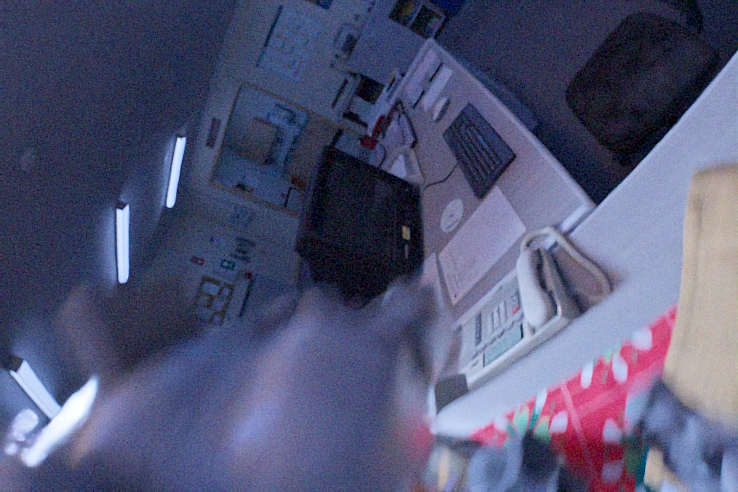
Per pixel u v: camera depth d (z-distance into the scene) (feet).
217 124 17.431
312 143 26.931
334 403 0.181
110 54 6.140
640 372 0.543
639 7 4.381
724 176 0.413
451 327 0.368
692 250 0.448
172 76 10.338
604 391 0.596
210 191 20.376
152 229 15.659
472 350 2.196
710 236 0.415
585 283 1.857
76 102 5.685
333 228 3.467
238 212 21.073
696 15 2.209
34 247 5.891
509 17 8.459
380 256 3.512
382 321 0.314
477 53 9.623
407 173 4.765
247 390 0.193
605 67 3.057
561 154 5.429
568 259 2.030
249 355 0.229
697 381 0.372
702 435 0.227
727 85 1.260
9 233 4.871
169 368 0.201
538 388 0.750
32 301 6.301
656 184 1.590
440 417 1.021
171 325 0.248
